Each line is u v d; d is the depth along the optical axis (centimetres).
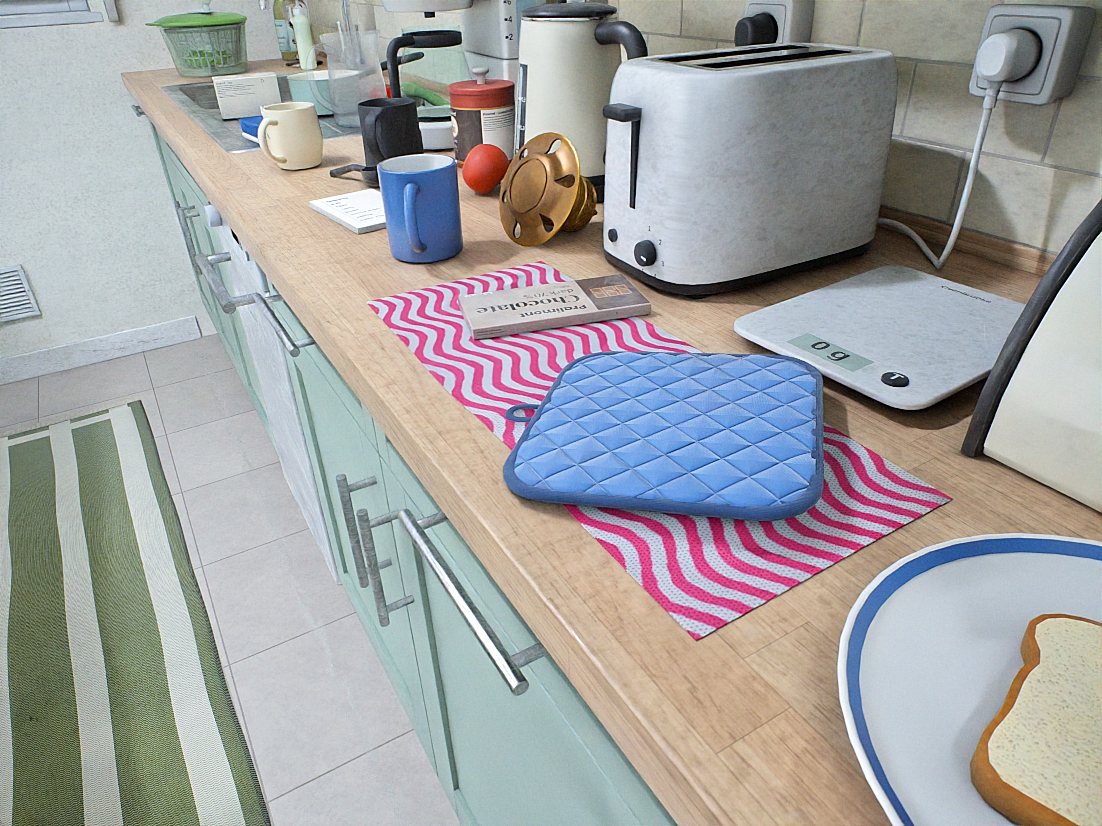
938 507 42.7
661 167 64.5
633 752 33.3
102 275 253.9
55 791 126.2
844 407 52.2
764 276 69.9
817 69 63.1
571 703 50.7
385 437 76.5
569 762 54.8
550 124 92.4
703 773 29.4
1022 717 28.8
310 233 89.3
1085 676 30.4
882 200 83.9
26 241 238.7
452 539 65.2
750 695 32.4
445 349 61.6
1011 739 28.1
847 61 64.6
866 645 32.2
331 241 86.5
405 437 52.6
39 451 215.6
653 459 44.1
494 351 61.1
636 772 45.1
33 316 248.8
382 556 103.0
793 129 64.0
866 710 29.6
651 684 33.1
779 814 28.0
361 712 138.0
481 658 71.7
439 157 80.1
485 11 122.9
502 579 42.6
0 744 134.2
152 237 256.7
